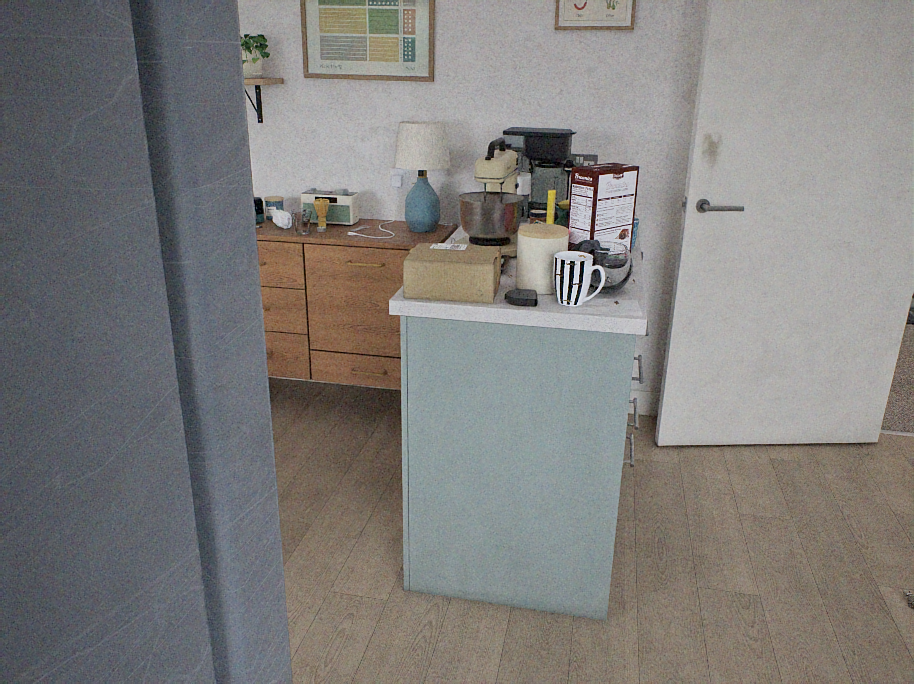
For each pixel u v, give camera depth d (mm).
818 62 2604
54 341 183
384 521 2591
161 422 231
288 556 2405
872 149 2722
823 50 2591
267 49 3186
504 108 3073
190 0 227
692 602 2230
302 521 2584
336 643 2054
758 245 2825
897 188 2778
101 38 190
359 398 3512
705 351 2966
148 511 228
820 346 2988
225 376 268
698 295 2882
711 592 2273
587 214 2242
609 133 3024
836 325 2959
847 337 2981
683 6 2817
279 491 2759
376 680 1935
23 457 176
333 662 1990
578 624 2136
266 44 3129
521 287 2026
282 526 2555
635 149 3025
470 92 3079
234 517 285
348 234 3029
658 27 2858
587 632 2107
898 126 2698
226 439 274
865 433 3141
